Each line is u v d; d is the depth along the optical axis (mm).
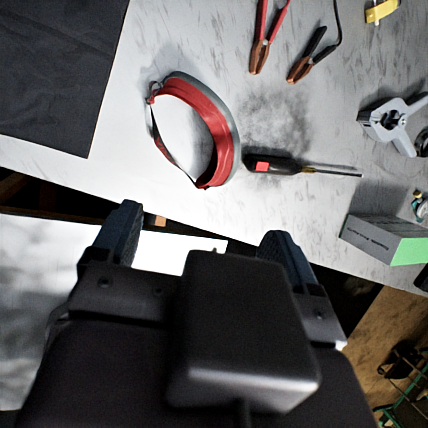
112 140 328
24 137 289
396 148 526
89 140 316
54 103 288
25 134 288
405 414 4031
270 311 60
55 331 467
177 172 375
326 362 76
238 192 426
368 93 446
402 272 737
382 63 433
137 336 68
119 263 103
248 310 59
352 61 410
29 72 270
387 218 564
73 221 488
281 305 63
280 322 59
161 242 570
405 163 555
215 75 342
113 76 301
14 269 477
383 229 469
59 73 279
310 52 360
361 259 632
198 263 68
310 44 365
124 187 356
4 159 293
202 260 69
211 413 58
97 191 345
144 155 349
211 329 53
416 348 3529
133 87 313
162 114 338
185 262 70
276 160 397
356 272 646
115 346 64
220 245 632
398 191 583
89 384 56
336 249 580
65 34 268
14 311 508
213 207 420
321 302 97
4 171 1011
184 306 57
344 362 77
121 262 104
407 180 580
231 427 56
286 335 56
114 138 328
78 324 67
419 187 608
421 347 3581
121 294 78
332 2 361
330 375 73
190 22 308
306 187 475
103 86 300
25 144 295
